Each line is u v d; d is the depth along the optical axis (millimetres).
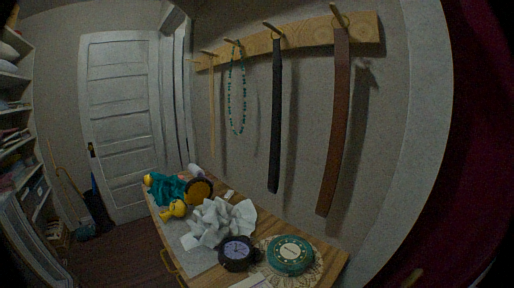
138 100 1278
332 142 276
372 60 229
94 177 1024
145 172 1432
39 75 470
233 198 597
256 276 276
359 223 295
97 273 571
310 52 320
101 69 932
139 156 1371
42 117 595
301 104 368
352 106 281
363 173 283
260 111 470
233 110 563
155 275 813
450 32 127
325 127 335
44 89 563
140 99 1290
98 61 891
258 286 251
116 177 1210
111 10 867
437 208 226
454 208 182
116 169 1202
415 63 157
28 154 450
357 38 224
